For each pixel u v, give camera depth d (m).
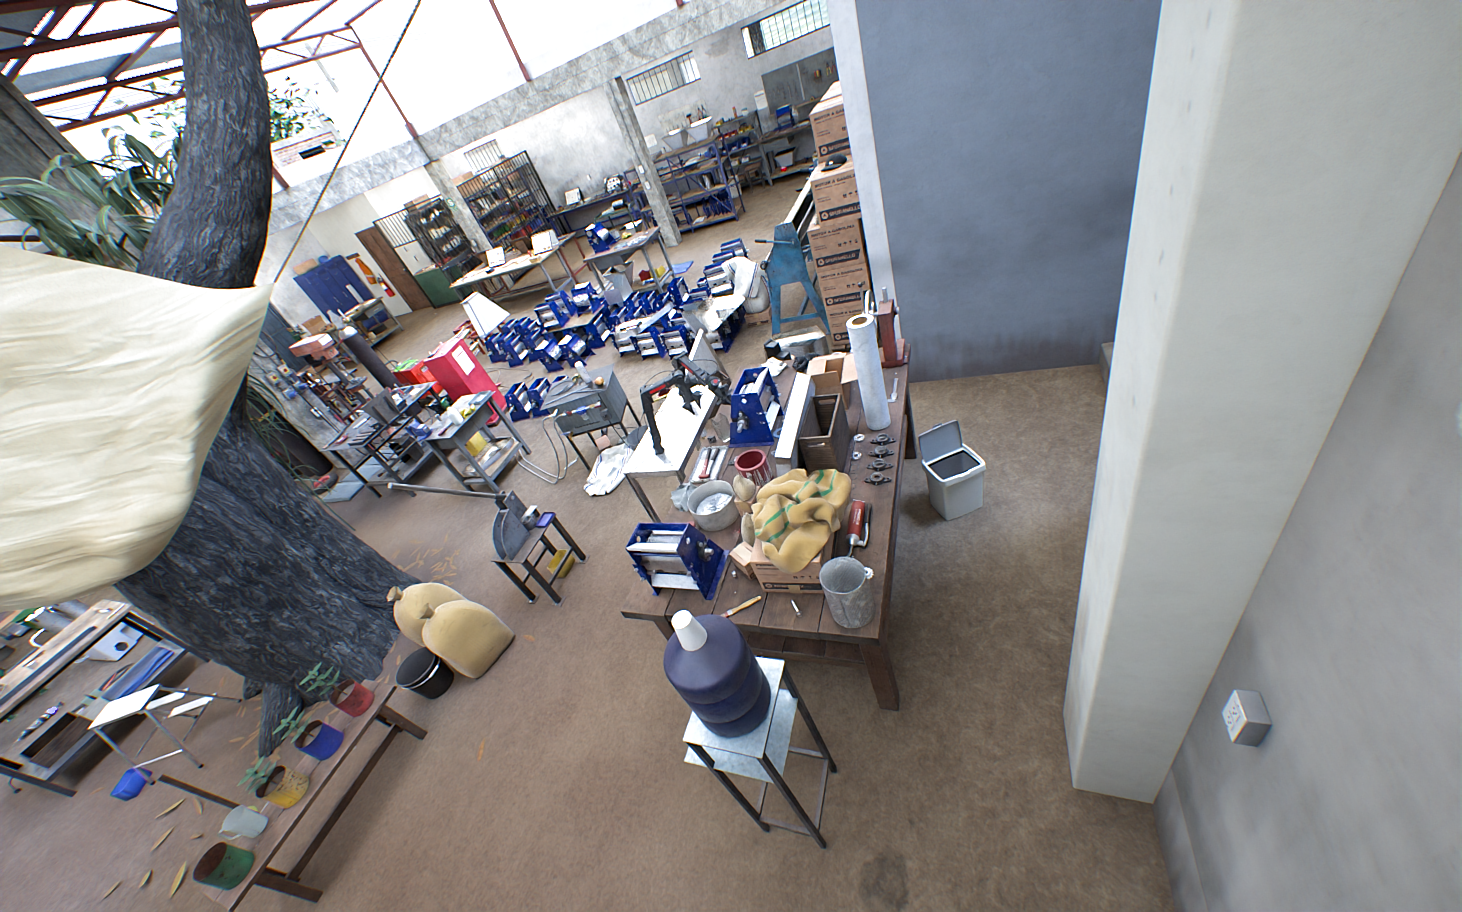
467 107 9.523
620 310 7.471
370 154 9.438
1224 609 1.266
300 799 2.885
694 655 1.592
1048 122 3.069
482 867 2.724
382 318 14.226
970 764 2.341
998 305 3.857
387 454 7.195
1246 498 1.052
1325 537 0.937
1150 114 0.918
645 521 4.343
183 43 3.081
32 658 4.376
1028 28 2.830
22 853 3.927
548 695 3.383
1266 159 0.708
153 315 1.683
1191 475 1.054
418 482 6.304
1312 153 0.691
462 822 2.942
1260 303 0.822
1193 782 1.606
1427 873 0.747
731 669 1.581
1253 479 1.021
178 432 1.875
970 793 2.264
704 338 4.956
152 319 1.685
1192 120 0.750
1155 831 1.987
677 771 2.751
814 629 2.137
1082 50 2.825
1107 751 1.876
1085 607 1.717
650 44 8.005
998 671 2.586
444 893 2.692
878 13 2.971
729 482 3.007
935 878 2.099
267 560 3.594
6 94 4.807
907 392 3.484
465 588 4.490
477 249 11.623
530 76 8.838
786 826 2.263
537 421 6.445
